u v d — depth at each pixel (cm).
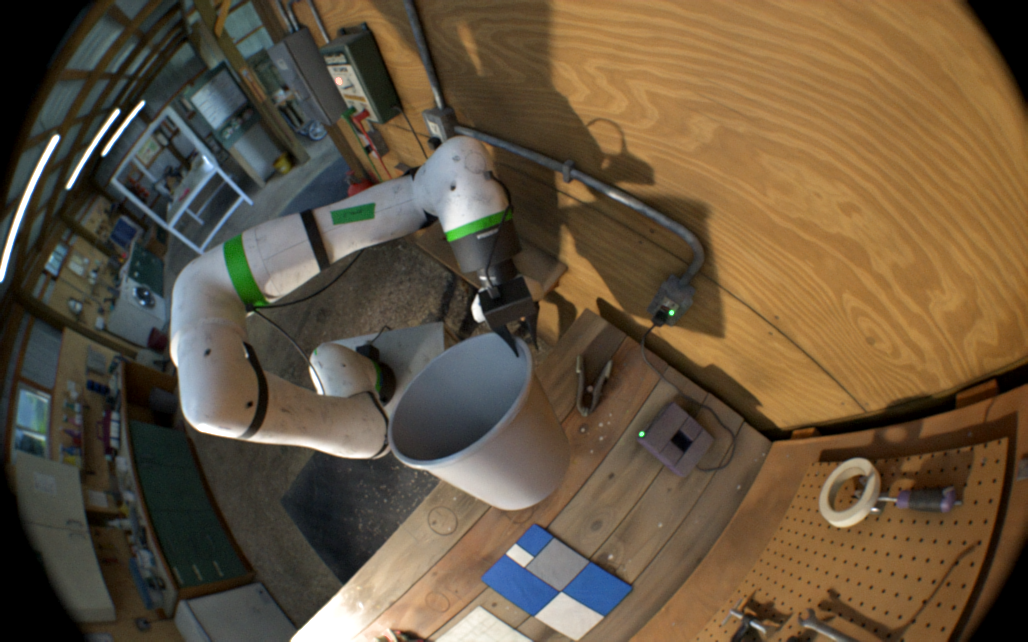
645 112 33.1
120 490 66.3
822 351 38.9
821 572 21.7
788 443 57.4
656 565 57.3
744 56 18.2
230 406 22.9
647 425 70.8
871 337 28.0
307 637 48.6
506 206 41.7
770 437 74.3
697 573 52.7
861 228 21.2
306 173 278.4
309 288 210.4
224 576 92.2
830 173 20.6
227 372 23.6
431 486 150.8
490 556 62.4
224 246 29.2
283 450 162.5
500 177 70.1
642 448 69.6
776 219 31.2
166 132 250.4
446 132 59.2
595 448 70.9
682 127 31.3
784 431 65.8
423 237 93.5
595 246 68.4
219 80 147.6
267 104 198.4
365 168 134.8
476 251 40.9
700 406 72.3
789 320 41.4
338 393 58.8
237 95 179.8
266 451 162.6
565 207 63.9
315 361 62.2
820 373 42.4
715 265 46.6
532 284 46.8
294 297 209.1
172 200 200.9
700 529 59.4
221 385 22.2
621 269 68.6
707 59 21.4
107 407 90.0
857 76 10.3
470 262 41.9
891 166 13.3
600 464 69.4
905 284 18.8
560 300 109.4
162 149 261.8
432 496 69.3
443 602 57.3
